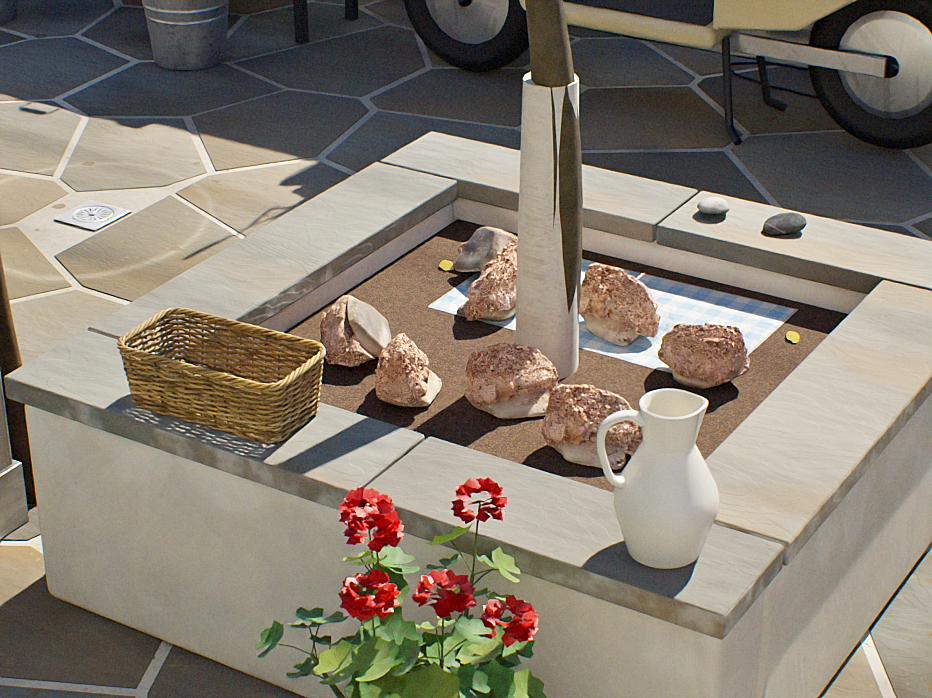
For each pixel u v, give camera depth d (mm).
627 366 3183
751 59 5906
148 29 5520
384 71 5487
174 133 5063
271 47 5686
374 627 2359
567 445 2903
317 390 2833
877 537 2975
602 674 2573
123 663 3018
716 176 4780
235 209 4611
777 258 3368
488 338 3276
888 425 2826
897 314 3147
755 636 2569
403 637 2402
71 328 4056
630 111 5186
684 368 3093
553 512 2617
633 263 3541
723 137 5011
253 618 2911
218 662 3017
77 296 4193
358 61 5566
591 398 2893
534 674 2641
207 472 2834
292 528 2784
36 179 4789
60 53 5647
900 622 3102
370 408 3062
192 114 5198
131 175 4806
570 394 2892
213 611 2955
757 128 5068
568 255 3051
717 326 3070
